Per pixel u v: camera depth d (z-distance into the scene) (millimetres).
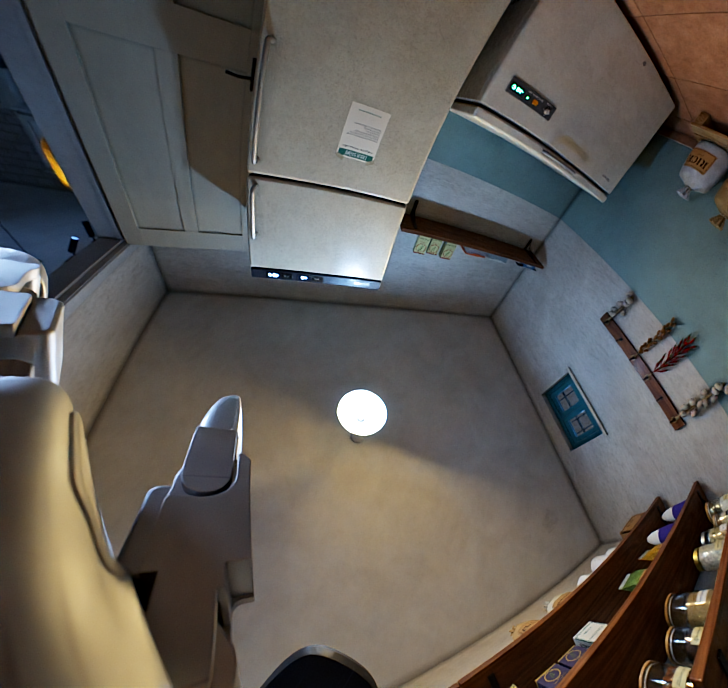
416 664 646
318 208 844
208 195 830
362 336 1940
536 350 2419
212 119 610
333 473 1176
